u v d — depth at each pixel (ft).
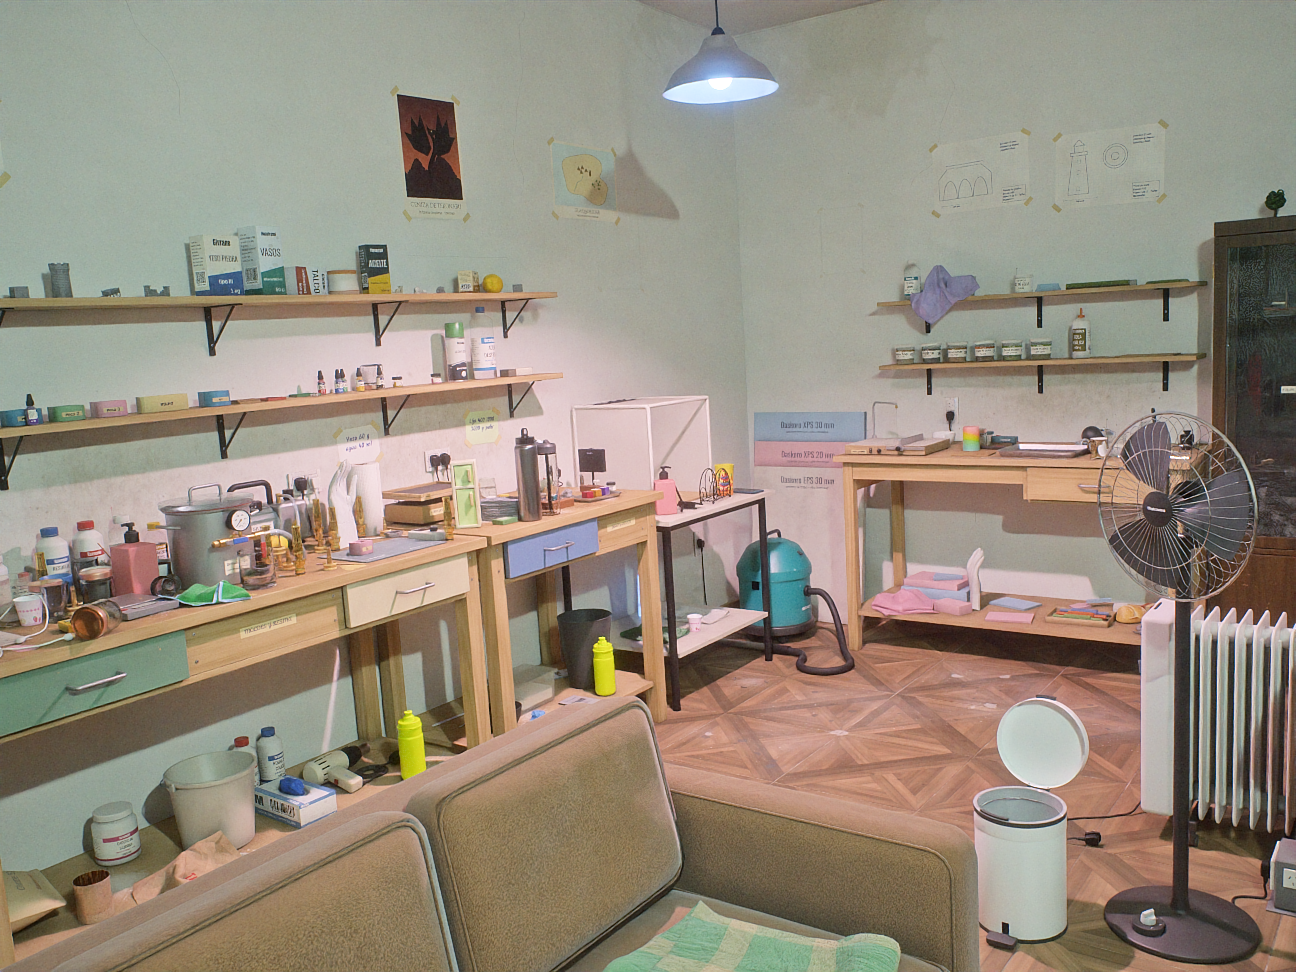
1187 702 8.278
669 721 13.713
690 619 14.941
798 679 15.025
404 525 11.980
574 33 14.822
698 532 17.630
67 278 9.182
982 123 15.828
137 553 9.081
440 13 12.897
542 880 5.739
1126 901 8.830
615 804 6.216
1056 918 8.478
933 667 15.189
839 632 16.196
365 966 4.795
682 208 17.000
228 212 10.789
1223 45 13.985
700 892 6.821
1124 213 14.937
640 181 16.117
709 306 17.706
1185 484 8.129
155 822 10.406
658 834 6.437
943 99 16.093
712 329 17.800
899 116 16.503
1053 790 11.108
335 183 11.792
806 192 17.544
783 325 18.131
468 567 10.916
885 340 17.160
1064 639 16.106
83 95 9.624
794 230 17.762
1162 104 14.478
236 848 9.648
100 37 9.725
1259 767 9.538
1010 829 8.363
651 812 6.433
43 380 9.440
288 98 11.287
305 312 11.546
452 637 13.414
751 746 12.739
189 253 10.475
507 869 5.546
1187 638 8.207
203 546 9.235
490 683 11.445
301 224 11.468
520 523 11.661
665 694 13.740
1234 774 9.463
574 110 14.878
